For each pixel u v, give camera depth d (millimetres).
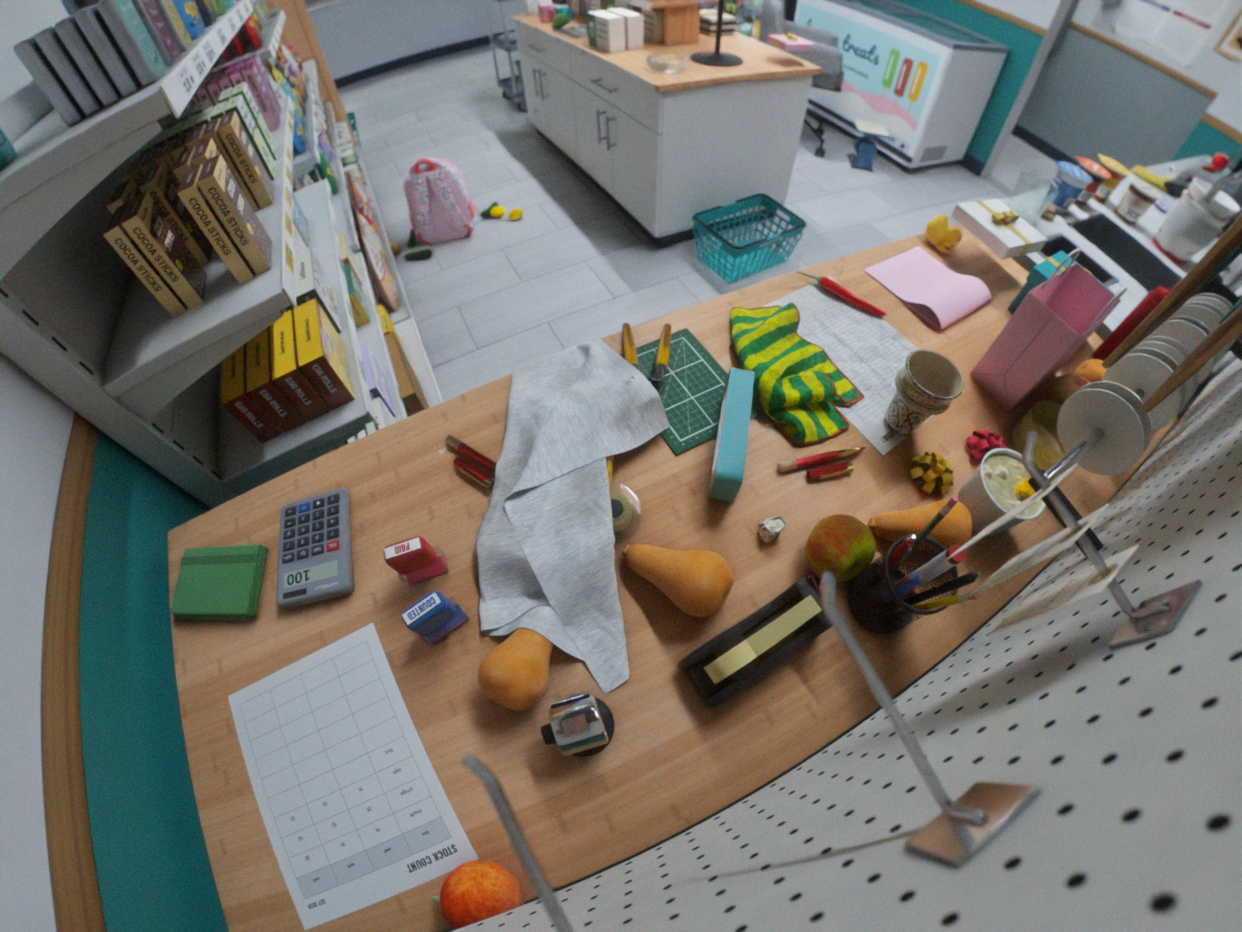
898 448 609
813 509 572
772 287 769
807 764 338
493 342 1953
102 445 539
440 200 2104
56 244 456
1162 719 100
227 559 540
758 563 542
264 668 491
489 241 2316
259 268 575
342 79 4008
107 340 540
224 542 574
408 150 2981
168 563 559
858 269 794
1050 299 625
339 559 541
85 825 286
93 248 539
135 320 562
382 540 572
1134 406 337
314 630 515
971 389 656
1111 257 994
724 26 1843
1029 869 89
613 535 514
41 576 369
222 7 633
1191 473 278
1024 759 144
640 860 305
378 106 3569
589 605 507
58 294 449
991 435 582
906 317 733
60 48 264
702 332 720
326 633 514
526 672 435
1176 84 1891
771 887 170
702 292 2058
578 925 221
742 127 1795
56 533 406
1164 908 51
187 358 548
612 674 485
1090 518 189
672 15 1661
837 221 2344
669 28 1707
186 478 684
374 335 1314
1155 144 2212
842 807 216
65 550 412
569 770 441
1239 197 1018
